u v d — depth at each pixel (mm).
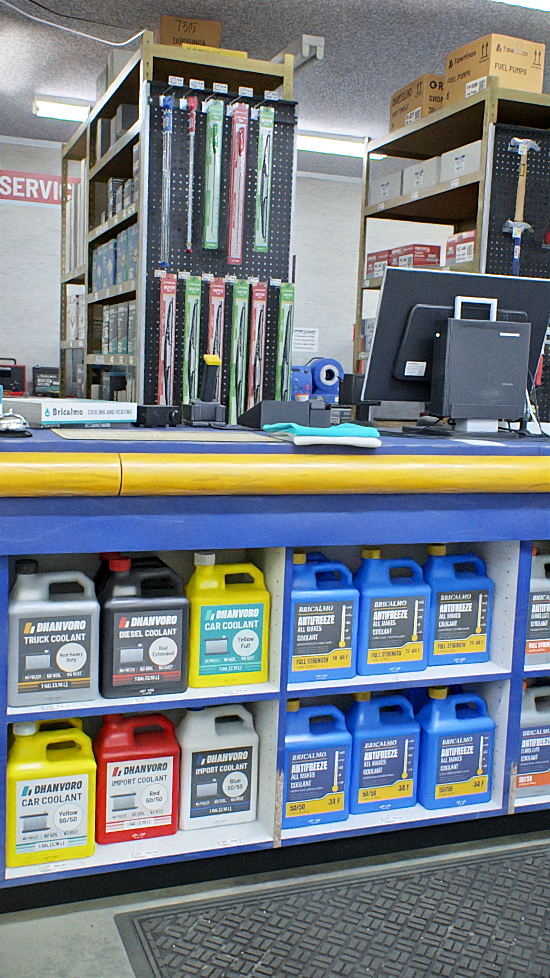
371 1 4314
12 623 1942
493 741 2391
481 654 2395
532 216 4202
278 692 2129
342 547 2439
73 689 2002
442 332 2409
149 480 1903
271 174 3877
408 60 5097
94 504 1913
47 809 2018
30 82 5784
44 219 7370
